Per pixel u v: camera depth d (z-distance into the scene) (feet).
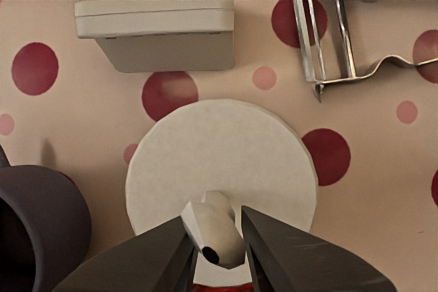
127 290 0.234
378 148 0.873
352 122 0.874
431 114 0.866
